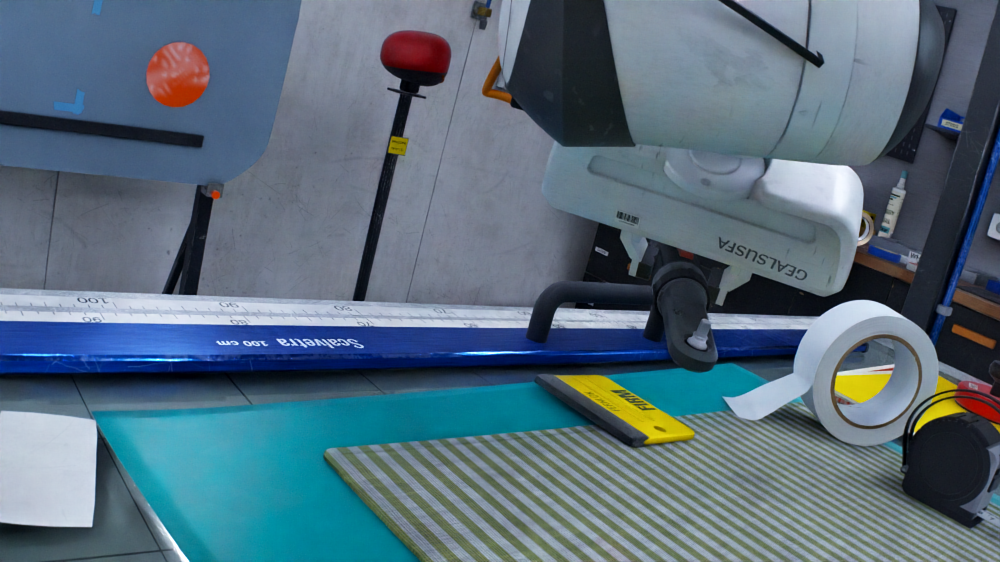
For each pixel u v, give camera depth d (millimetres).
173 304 604
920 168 3008
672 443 591
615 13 300
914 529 543
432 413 544
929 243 1269
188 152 2076
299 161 2730
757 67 306
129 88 1912
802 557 467
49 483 348
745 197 493
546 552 409
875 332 664
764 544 472
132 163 2003
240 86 2081
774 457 613
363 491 420
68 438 388
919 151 3011
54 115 1831
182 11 1920
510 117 3192
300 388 552
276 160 2678
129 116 1942
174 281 2365
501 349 659
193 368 495
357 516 402
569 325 775
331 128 2758
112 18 1824
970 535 554
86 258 2401
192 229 2213
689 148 350
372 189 2937
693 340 483
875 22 300
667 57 306
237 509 378
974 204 1234
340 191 2862
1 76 1719
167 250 2554
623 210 539
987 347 2177
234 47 2032
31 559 314
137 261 2505
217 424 450
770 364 932
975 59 2840
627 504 482
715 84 311
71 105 1845
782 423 695
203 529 355
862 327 663
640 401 641
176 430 430
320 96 2693
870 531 523
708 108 319
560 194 550
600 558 416
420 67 2436
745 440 634
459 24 2912
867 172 3176
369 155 2882
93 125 1893
